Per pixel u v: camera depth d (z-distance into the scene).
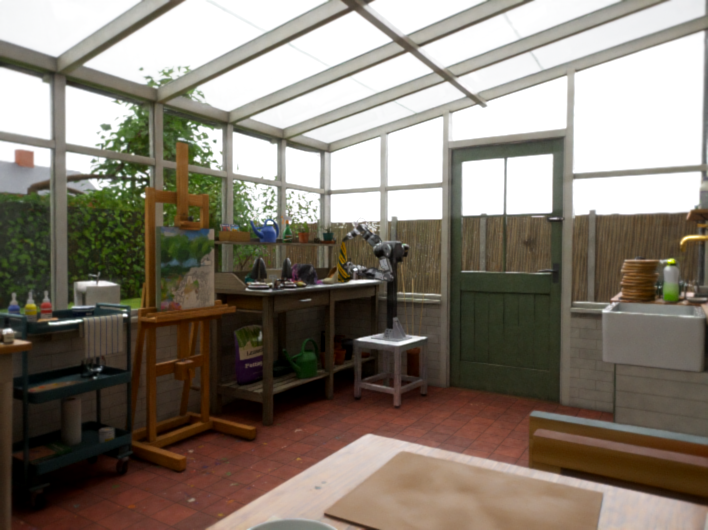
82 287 3.719
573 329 3.915
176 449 3.053
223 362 3.908
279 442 3.172
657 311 2.789
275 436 3.274
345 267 4.128
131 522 2.233
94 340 2.452
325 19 2.688
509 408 3.884
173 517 2.276
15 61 2.674
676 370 2.304
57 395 2.368
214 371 3.707
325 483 0.692
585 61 3.857
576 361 3.908
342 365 4.327
